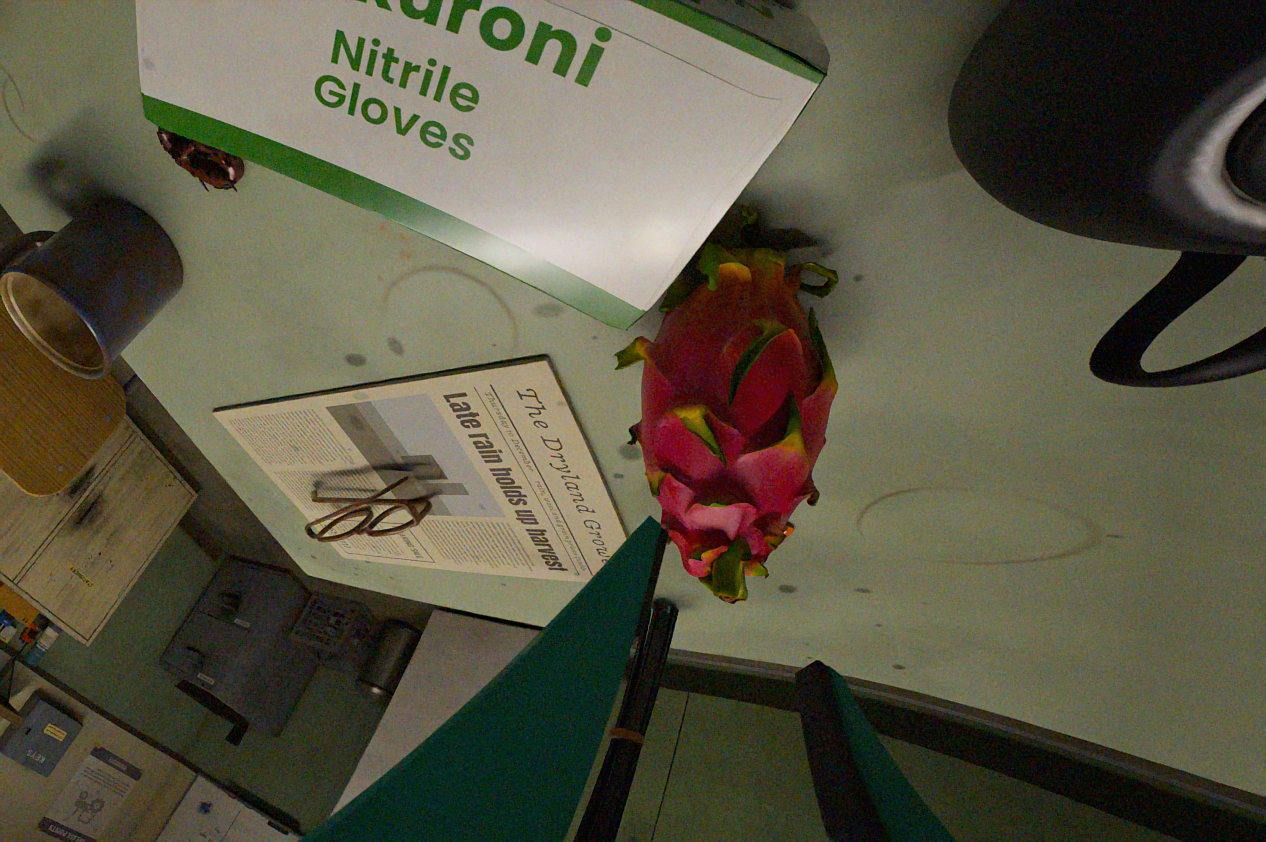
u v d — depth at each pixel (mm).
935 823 52
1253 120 81
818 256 169
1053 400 159
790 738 1302
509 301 266
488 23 133
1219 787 1037
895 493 209
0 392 746
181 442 2510
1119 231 96
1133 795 1069
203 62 186
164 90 203
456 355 309
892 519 218
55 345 385
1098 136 89
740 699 1497
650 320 230
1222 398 146
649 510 311
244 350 410
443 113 158
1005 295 146
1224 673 202
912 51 123
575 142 144
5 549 2083
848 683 1345
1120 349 109
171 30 181
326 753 2702
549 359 276
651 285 160
